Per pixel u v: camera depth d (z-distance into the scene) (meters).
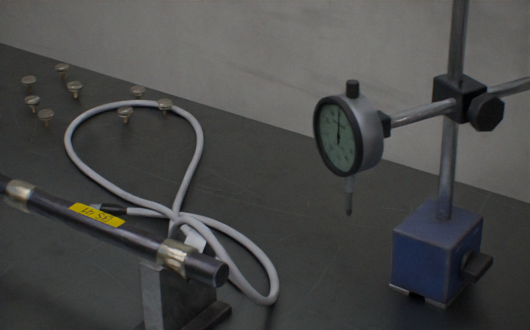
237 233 0.905
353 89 0.708
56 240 0.910
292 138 1.076
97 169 1.022
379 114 0.735
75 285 0.851
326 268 0.870
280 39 1.132
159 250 0.771
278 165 1.026
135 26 1.251
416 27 1.028
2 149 1.060
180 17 1.203
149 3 1.223
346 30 1.077
